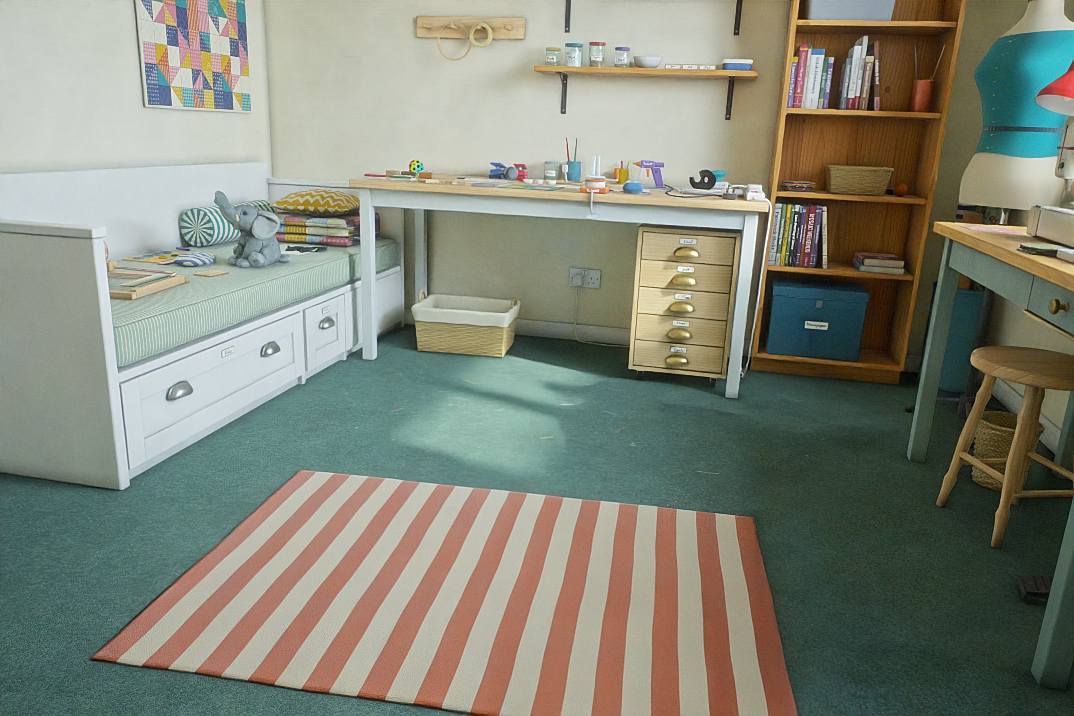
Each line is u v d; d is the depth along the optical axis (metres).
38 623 1.525
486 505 2.072
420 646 1.497
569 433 2.608
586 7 3.419
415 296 3.862
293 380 2.954
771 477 2.332
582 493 2.176
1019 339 3.032
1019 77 2.388
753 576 1.787
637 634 1.561
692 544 1.917
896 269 3.169
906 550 1.942
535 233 3.723
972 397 2.768
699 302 3.036
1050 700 1.430
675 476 2.311
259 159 3.822
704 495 2.196
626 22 3.399
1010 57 2.422
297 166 3.899
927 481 2.350
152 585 1.665
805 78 3.075
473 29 3.489
